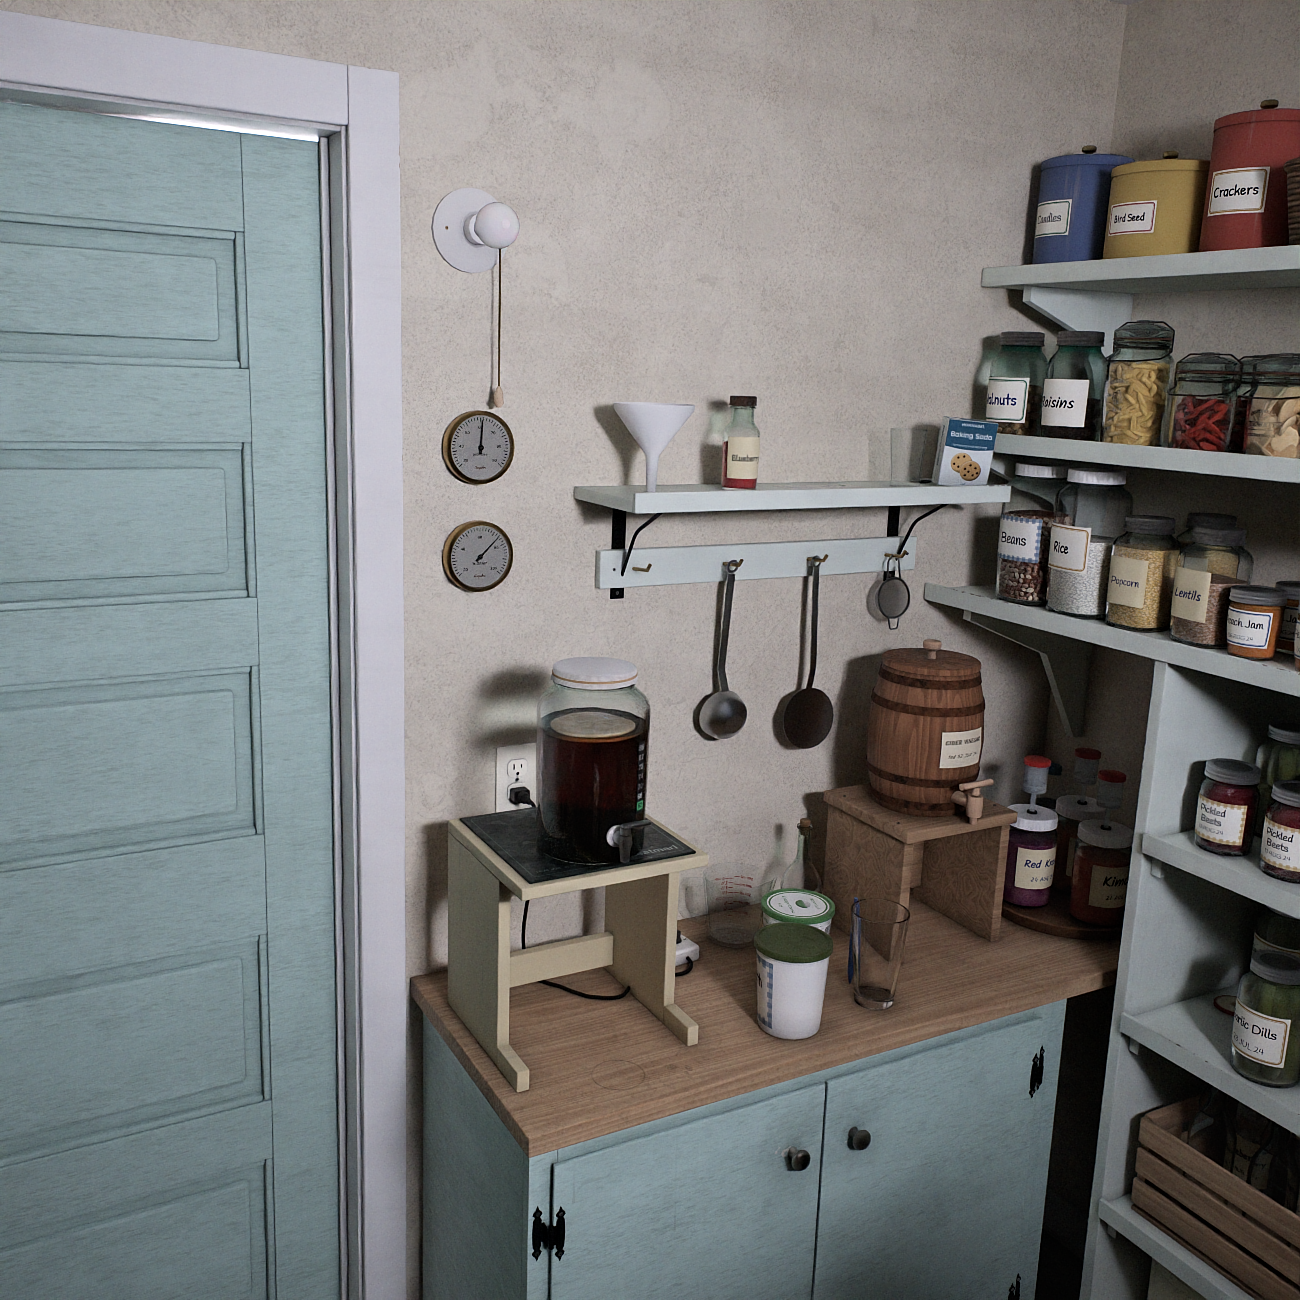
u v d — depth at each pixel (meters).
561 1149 1.623
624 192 1.860
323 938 1.947
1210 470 1.766
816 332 2.076
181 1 1.531
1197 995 2.068
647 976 1.868
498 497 1.860
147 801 1.781
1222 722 1.954
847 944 2.111
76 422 1.633
